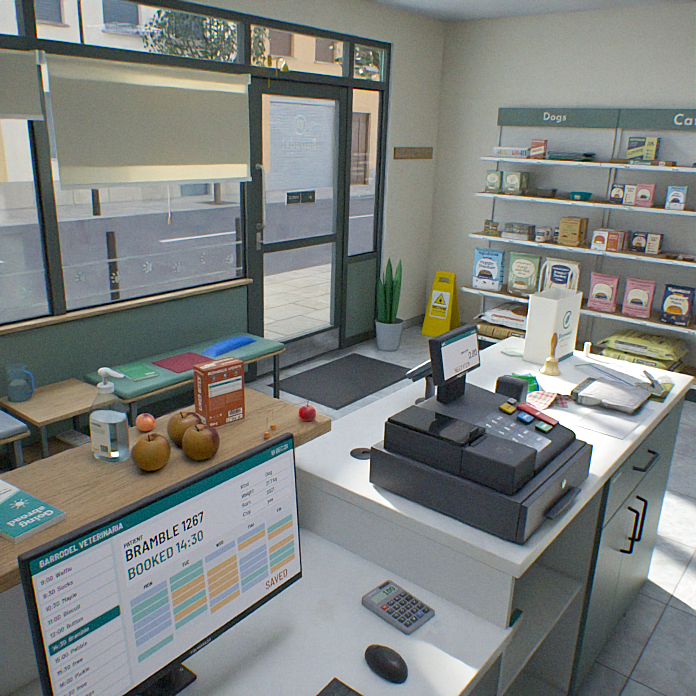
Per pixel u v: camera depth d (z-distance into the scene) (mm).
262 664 1369
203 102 3978
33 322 3488
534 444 1651
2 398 3358
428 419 1678
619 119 5034
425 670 1367
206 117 4015
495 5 4982
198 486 1135
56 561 946
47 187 3423
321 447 1912
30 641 1291
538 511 1505
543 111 5374
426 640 1448
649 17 4820
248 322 4769
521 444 1558
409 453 1628
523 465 1490
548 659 2140
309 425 1624
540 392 2305
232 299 4613
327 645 1425
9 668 1267
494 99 5679
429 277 6489
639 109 4933
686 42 4712
